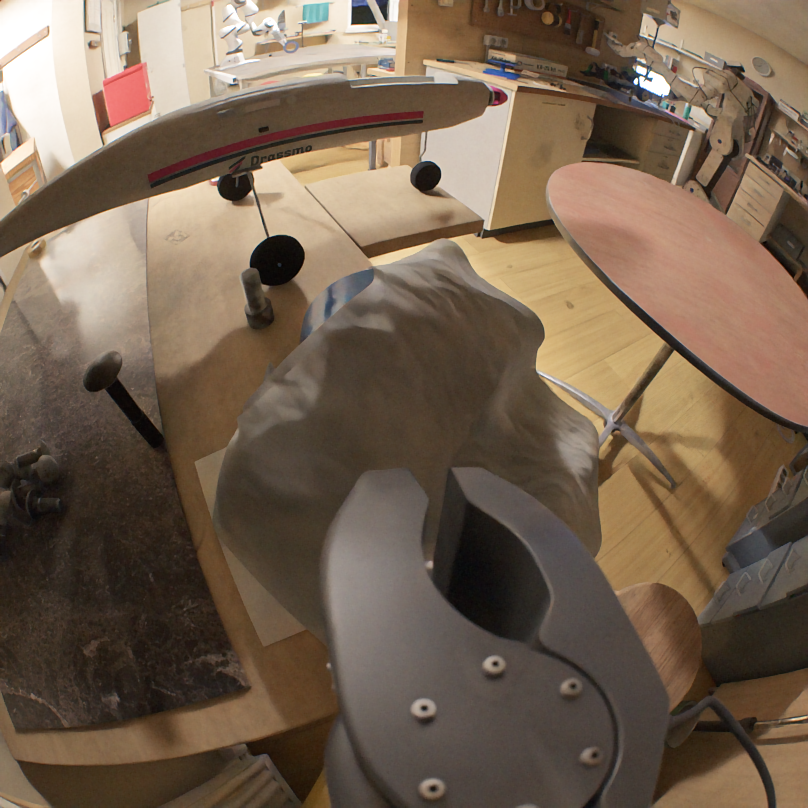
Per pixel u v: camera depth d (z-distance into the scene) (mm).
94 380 225
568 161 1619
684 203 836
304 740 754
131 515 283
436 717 55
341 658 65
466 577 127
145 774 320
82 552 257
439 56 1466
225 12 1542
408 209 558
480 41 1441
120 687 199
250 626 251
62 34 547
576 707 55
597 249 602
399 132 455
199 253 487
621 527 1118
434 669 64
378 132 440
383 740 50
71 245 532
